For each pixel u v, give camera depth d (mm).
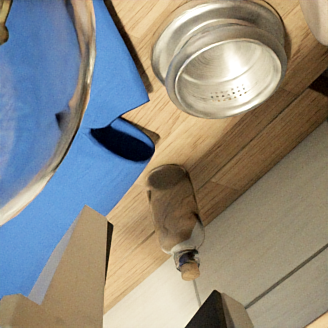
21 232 641
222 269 739
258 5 555
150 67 596
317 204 666
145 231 759
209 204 744
